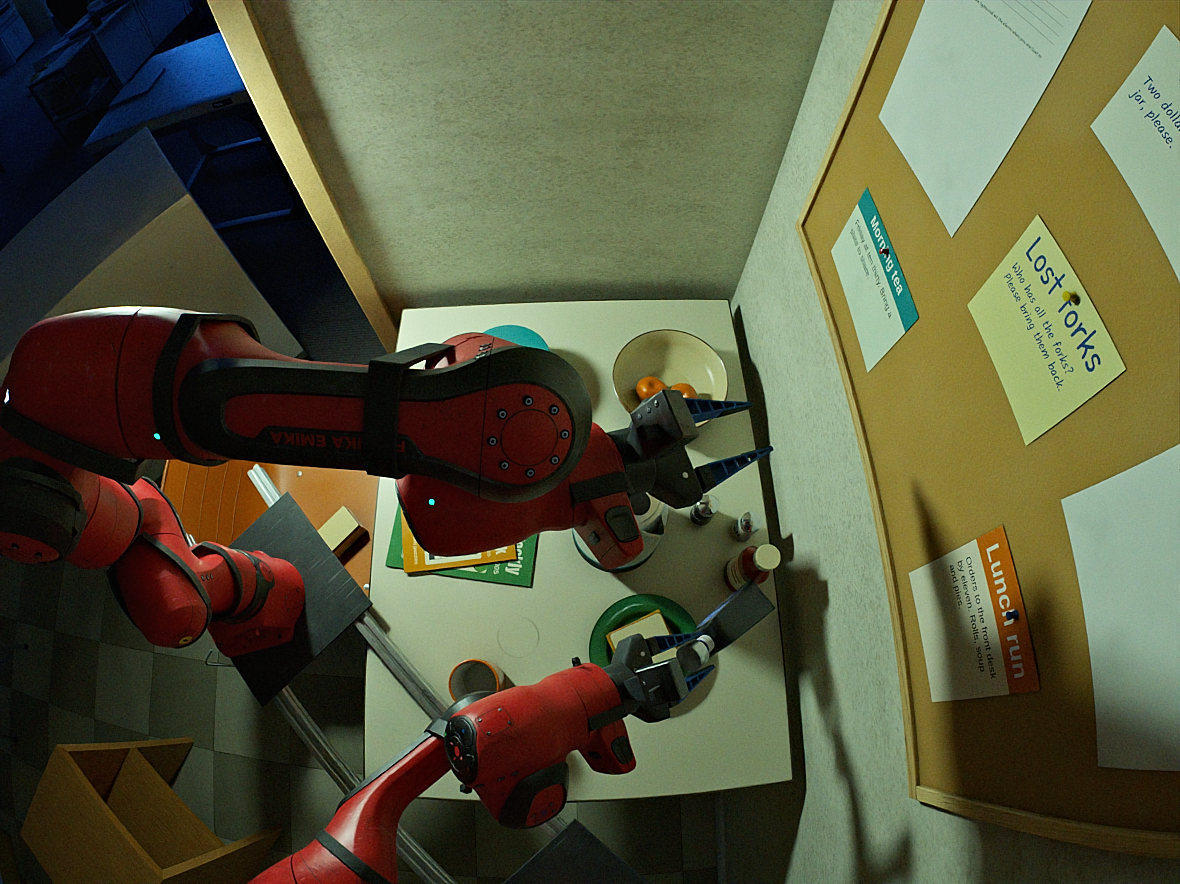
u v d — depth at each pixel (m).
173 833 0.999
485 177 0.909
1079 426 0.309
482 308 1.187
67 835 0.734
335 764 0.770
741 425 1.072
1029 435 0.364
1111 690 0.253
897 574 0.571
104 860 0.729
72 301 1.029
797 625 0.900
